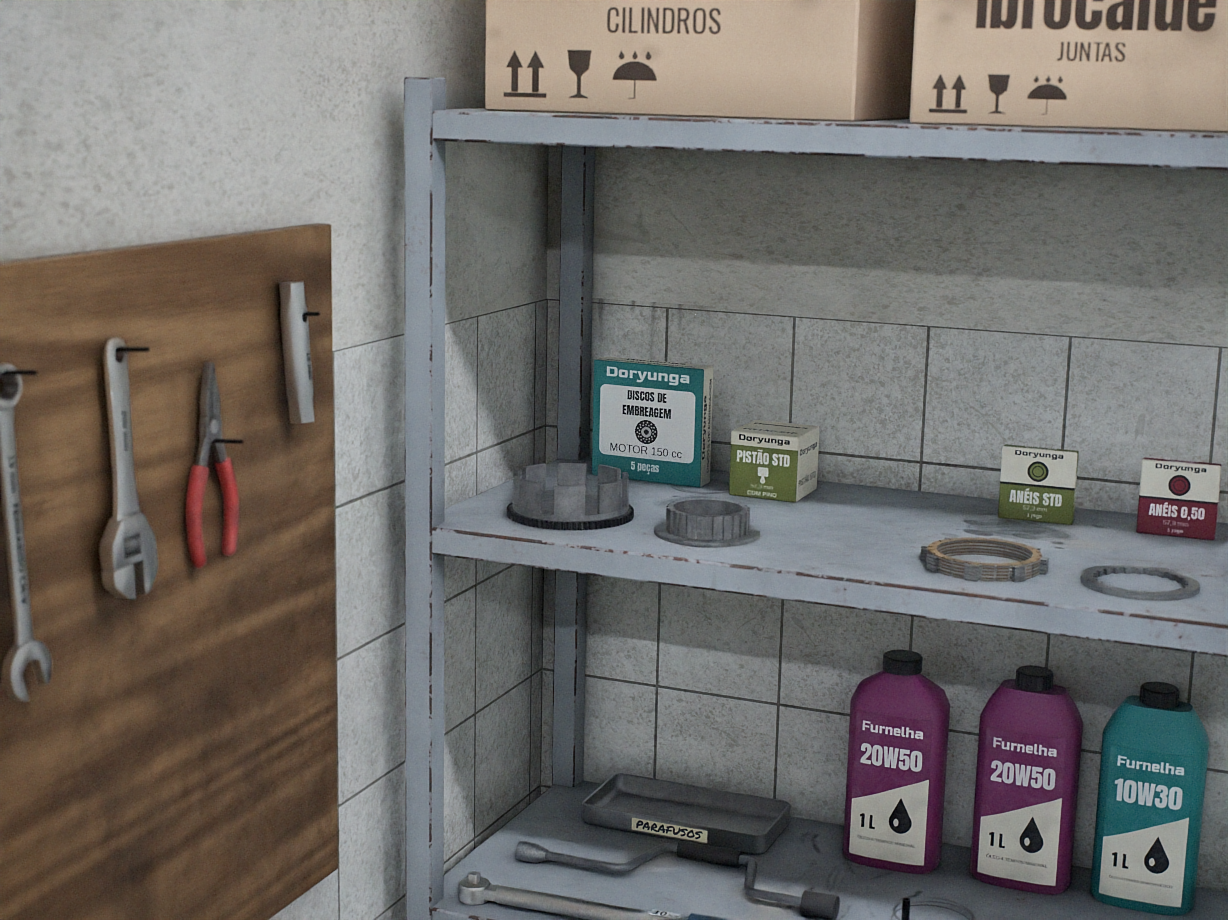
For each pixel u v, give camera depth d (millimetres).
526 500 1834
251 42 1554
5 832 1334
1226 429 1901
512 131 1707
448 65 1881
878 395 2033
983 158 1550
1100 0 1547
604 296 2134
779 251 2045
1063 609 1595
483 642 2094
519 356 2108
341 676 1801
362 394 1785
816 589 1677
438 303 1783
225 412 1540
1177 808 1892
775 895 1910
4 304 1278
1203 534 1836
